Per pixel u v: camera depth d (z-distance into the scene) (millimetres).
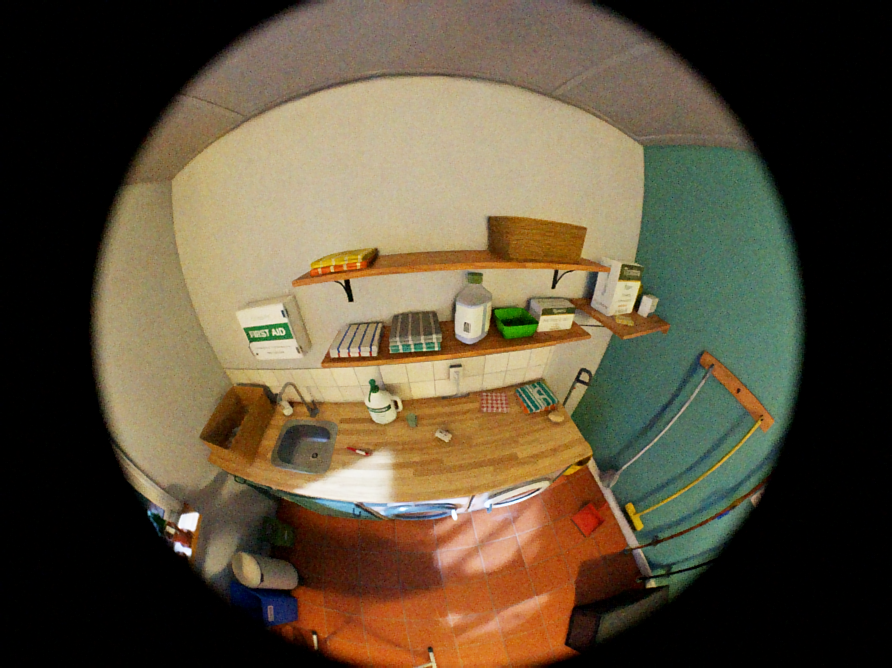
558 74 309
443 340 836
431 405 1171
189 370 573
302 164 530
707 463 311
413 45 233
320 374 1028
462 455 878
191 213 407
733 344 322
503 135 596
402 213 722
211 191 414
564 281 978
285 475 652
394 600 468
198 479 346
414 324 807
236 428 733
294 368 992
